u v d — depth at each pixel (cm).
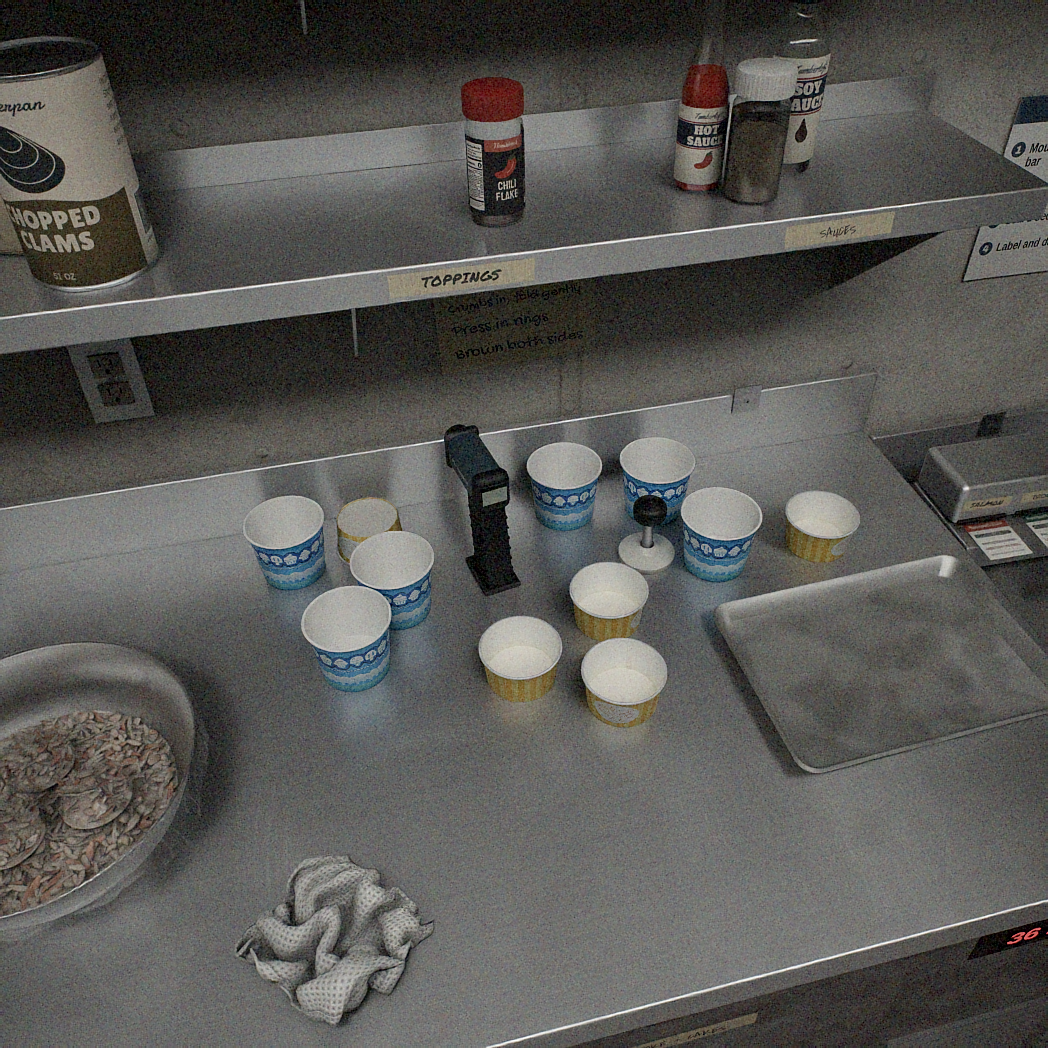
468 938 85.7
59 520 119.5
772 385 133.8
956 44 108.9
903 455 147.9
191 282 83.0
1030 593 133.0
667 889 88.9
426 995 82.1
